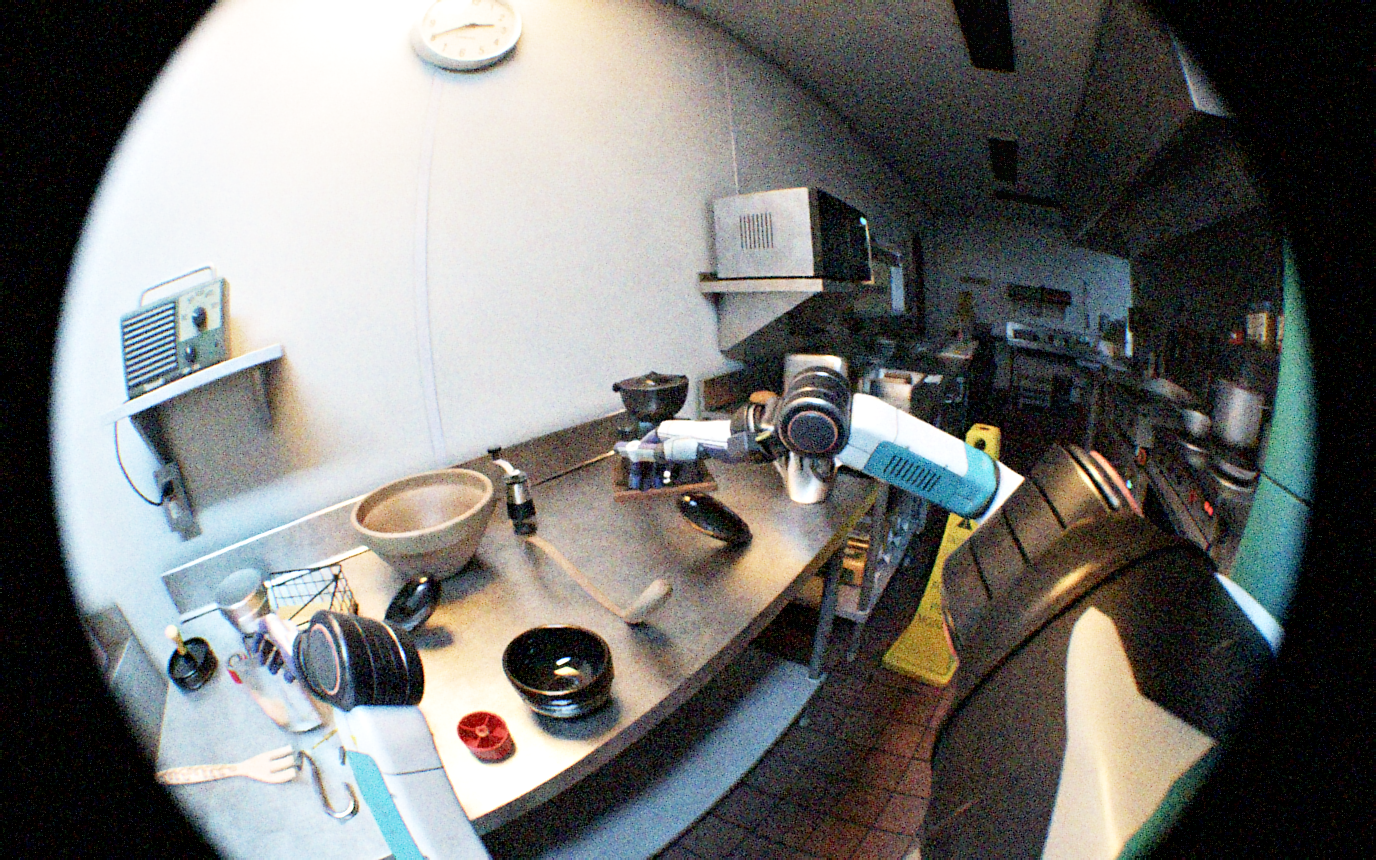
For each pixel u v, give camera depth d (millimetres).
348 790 208
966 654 119
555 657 480
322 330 643
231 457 485
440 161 756
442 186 782
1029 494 142
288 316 569
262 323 518
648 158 1237
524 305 1027
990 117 1707
